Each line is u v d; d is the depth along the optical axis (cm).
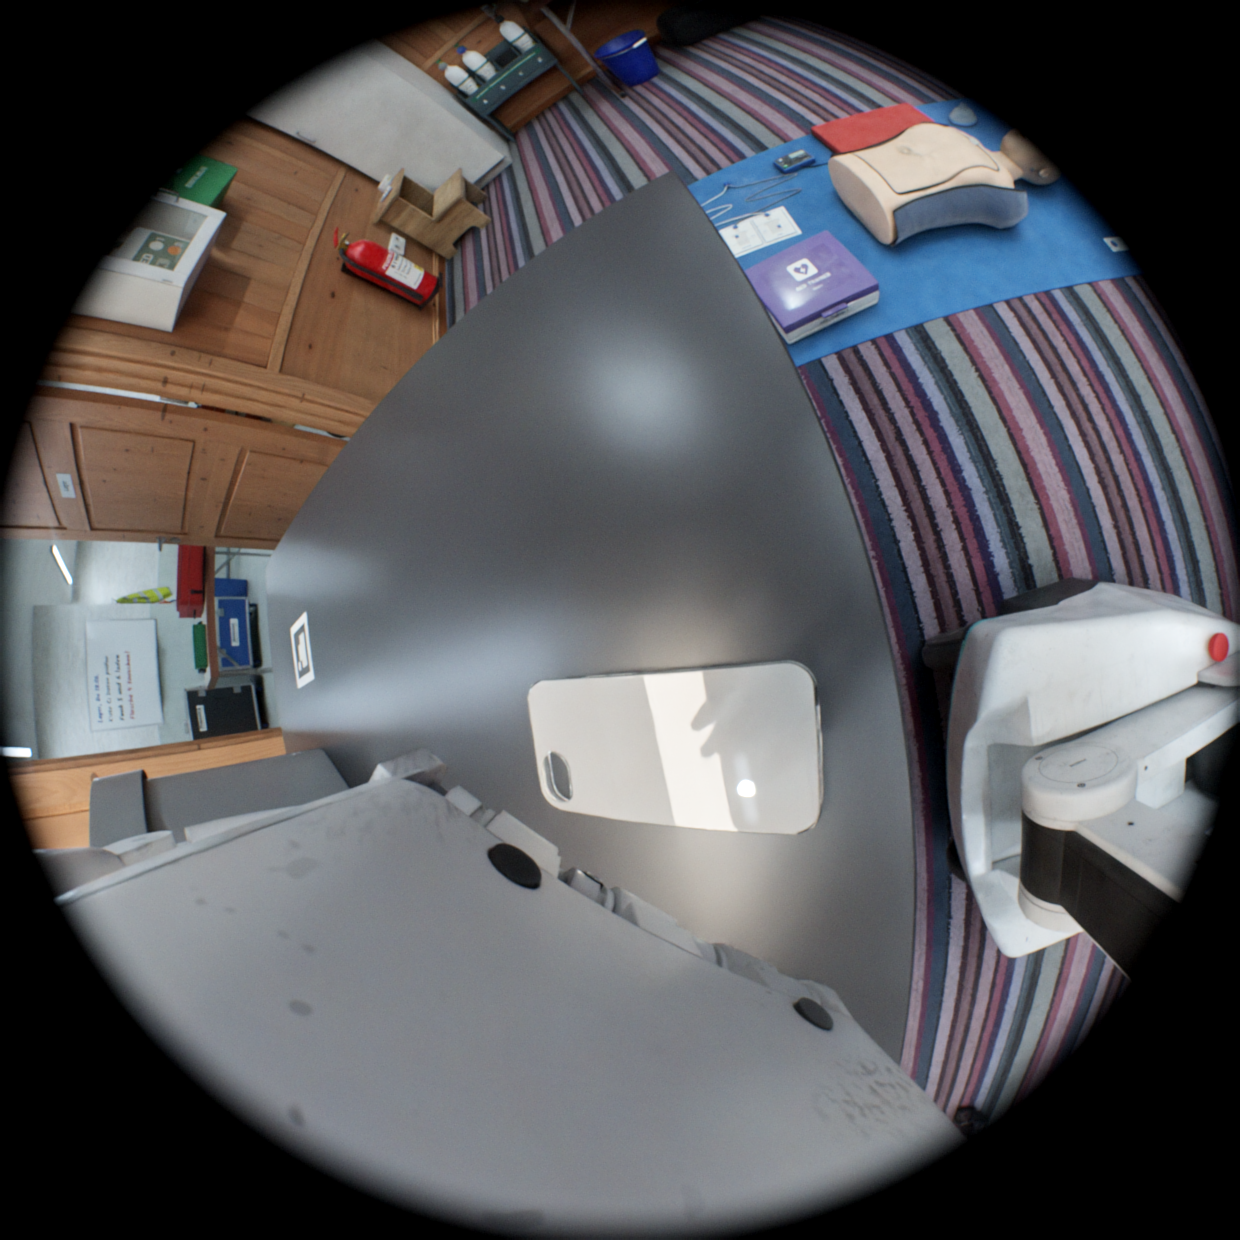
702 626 17.9
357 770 37.7
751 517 16.7
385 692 32.8
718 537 17.5
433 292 135.4
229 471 101.9
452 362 27.7
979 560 65.8
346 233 110.5
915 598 73.7
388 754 33.2
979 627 47.3
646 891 19.6
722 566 17.4
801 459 15.4
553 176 125.4
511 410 24.0
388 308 129.7
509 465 24.0
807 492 15.4
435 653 28.3
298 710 49.0
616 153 107.4
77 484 59.4
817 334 79.8
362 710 35.8
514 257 135.4
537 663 23.0
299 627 46.7
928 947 66.1
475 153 126.9
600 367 20.4
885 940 13.1
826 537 15.1
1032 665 36.0
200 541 130.1
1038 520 57.8
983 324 58.2
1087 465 49.5
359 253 102.6
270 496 127.4
